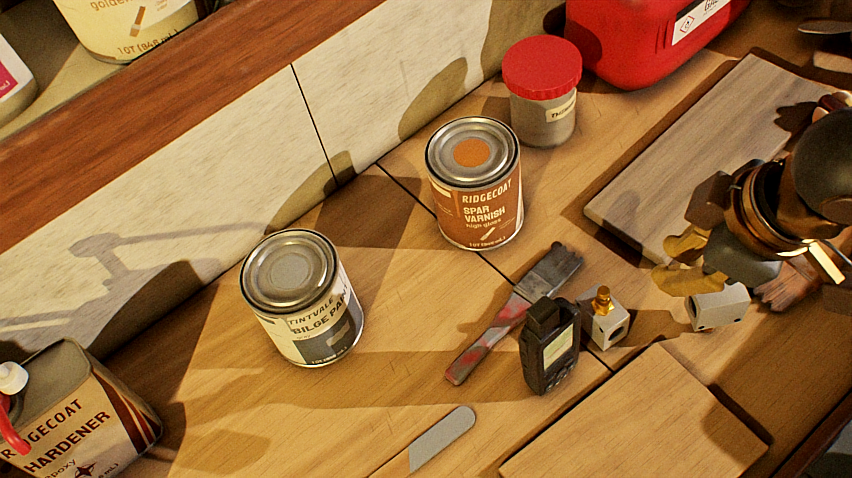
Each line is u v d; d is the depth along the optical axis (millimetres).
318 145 944
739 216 536
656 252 873
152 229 848
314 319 791
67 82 547
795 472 721
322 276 789
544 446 772
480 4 988
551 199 958
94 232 798
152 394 881
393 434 814
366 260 945
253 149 877
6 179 459
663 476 739
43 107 535
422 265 929
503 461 781
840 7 1074
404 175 1013
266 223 967
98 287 846
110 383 755
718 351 815
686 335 830
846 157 445
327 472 800
